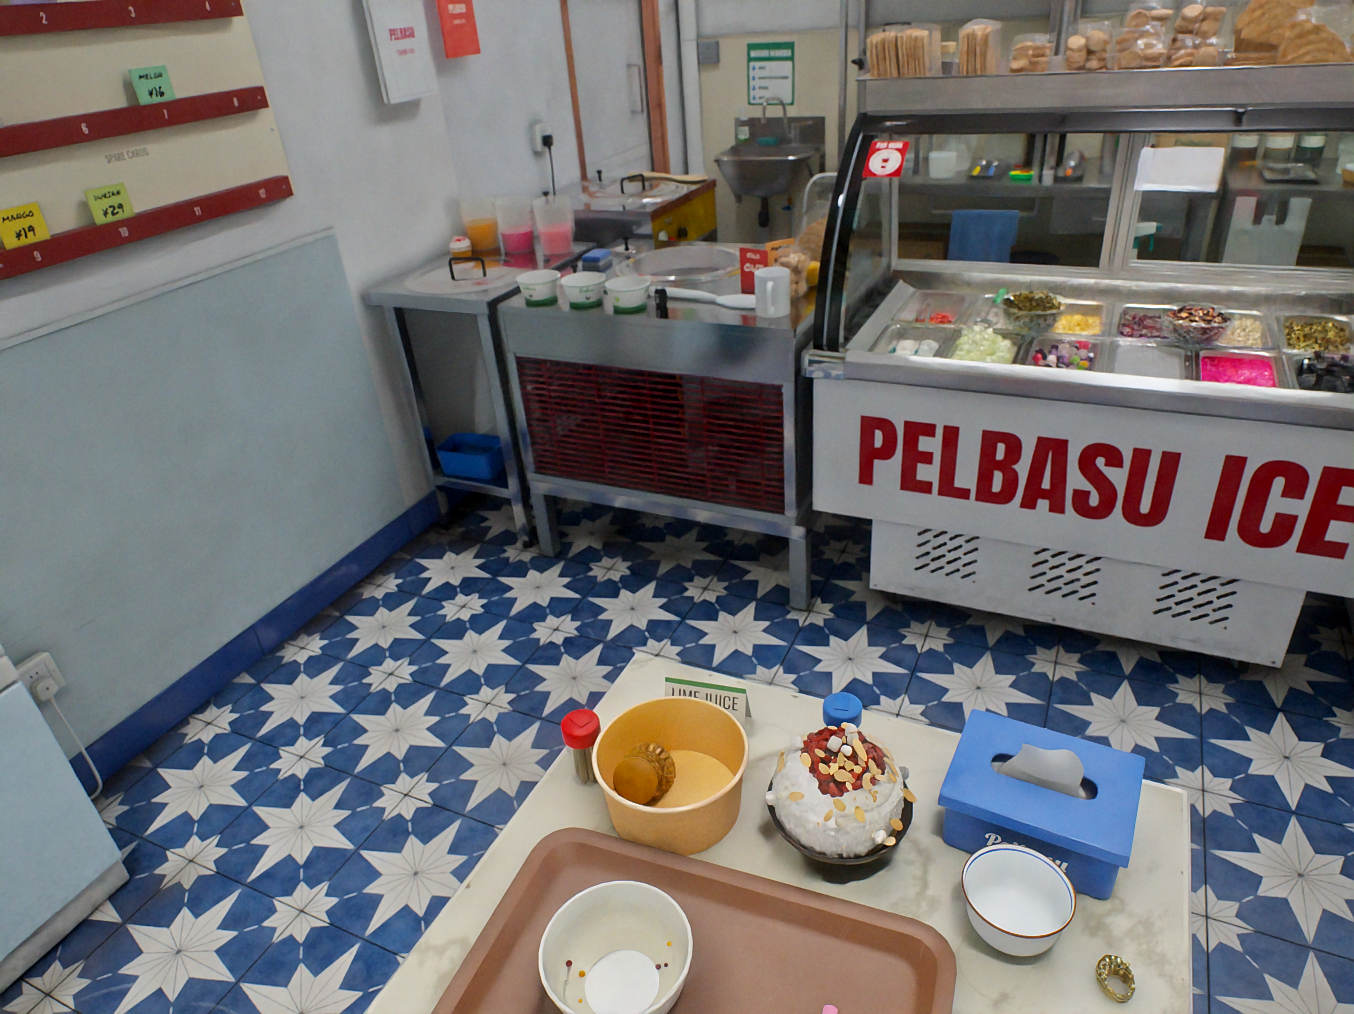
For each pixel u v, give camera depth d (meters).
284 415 2.310
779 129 3.895
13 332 1.711
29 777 1.550
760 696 1.024
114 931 1.682
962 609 2.327
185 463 2.078
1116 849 0.736
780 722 0.987
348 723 2.124
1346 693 1.975
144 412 1.969
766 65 3.798
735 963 0.747
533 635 2.363
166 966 1.611
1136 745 1.891
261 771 2.009
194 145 1.965
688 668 1.075
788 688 2.118
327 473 2.473
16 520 1.766
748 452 2.208
